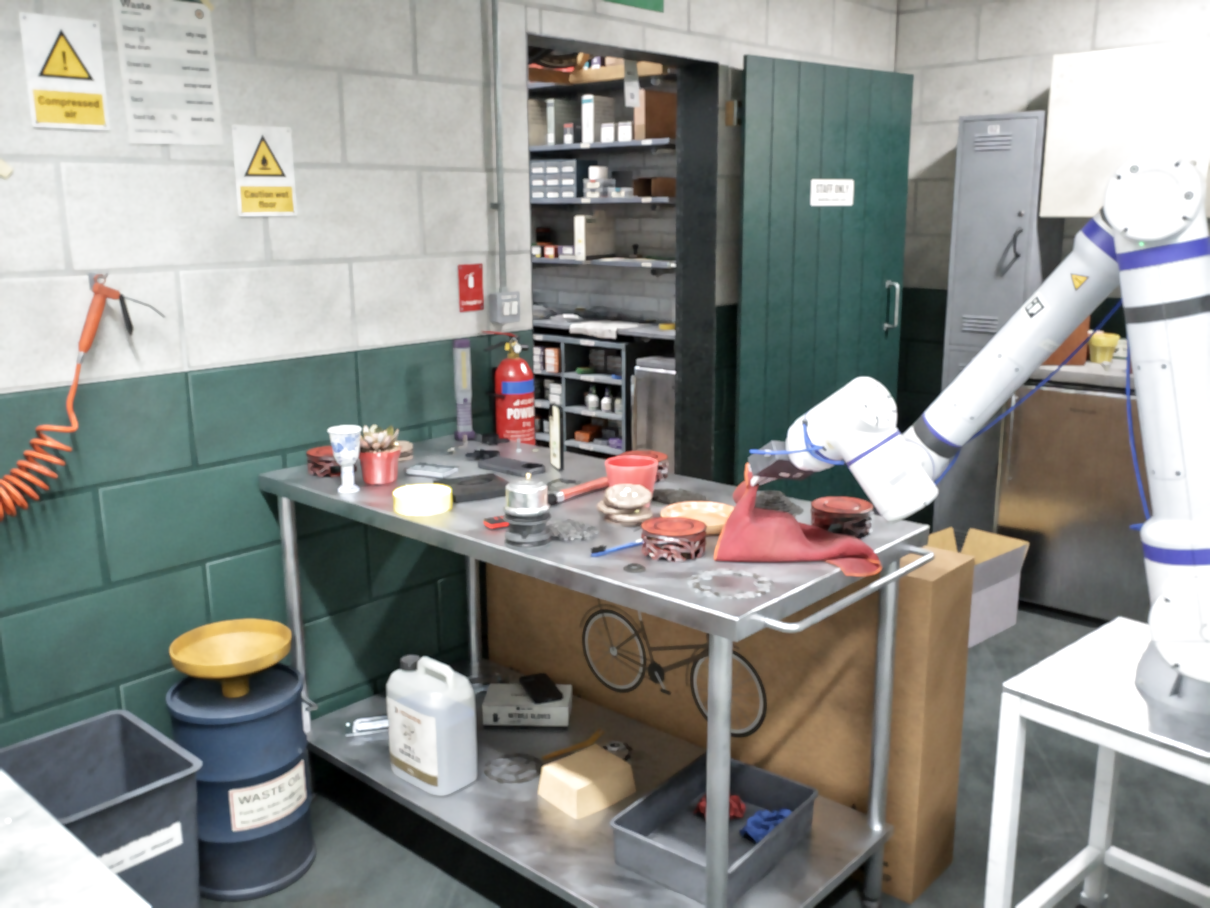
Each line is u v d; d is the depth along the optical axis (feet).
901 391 15.562
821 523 6.747
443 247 9.454
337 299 8.731
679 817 7.574
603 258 16.319
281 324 8.387
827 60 13.534
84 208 7.174
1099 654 6.329
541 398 17.685
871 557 6.278
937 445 6.002
